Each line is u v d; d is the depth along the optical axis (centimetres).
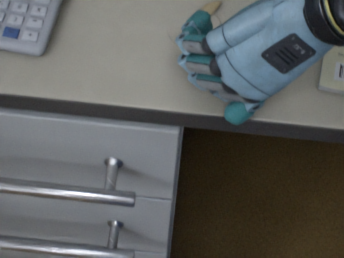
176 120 93.5
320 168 175.2
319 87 94.1
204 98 93.2
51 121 95.0
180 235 166.6
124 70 94.7
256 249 165.7
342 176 174.5
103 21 98.0
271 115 92.5
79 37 96.8
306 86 94.5
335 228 168.5
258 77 81.1
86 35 96.9
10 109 95.1
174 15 98.8
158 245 120.6
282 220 169.0
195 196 171.0
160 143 96.7
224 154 176.0
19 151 101.5
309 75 95.3
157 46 96.5
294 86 94.5
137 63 95.2
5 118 95.4
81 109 93.5
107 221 115.6
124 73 94.5
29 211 115.4
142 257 124.8
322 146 177.9
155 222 114.3
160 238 118.5
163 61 95.5
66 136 97.4
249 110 88.9
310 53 78.6
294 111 92.8
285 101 93.4
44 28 95.5
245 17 78.5
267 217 169.2
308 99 93.7
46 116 94.8
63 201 111.7
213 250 165.2
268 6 77.5
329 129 92.0
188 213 169.0
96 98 92.7
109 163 100.7
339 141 93.8
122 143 97.5
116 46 96.3
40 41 94.7
